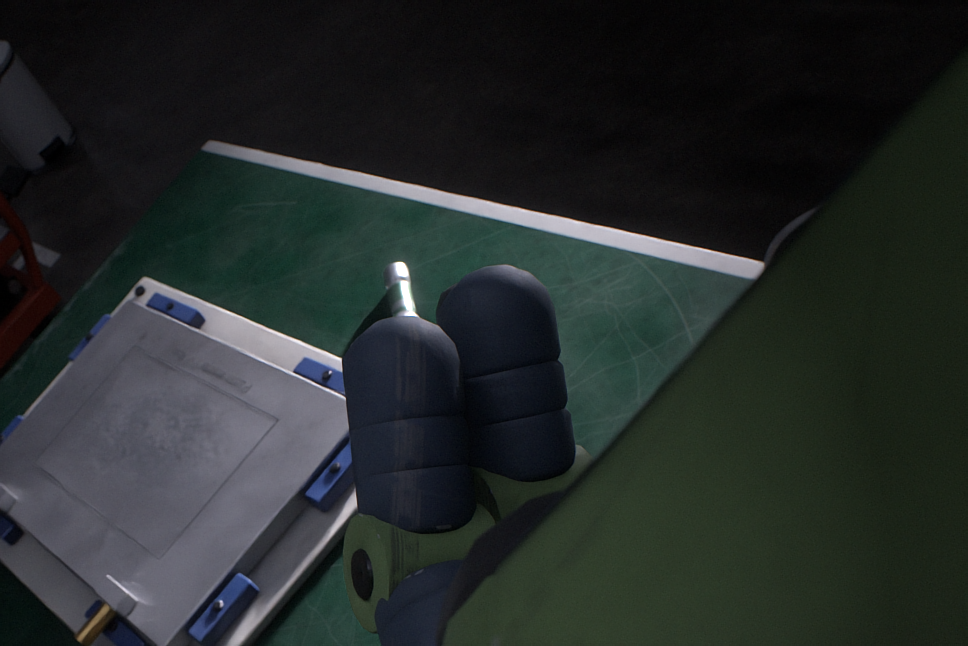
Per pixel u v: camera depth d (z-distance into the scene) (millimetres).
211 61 2497
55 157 2679
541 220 525
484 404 120
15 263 2529
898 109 1398
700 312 446
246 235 654
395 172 1911
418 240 565
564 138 1716
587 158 1665
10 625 591
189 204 707
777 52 1560
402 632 108
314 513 498
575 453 123
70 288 2332
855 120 1426
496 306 117
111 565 537
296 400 522
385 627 111
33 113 2588
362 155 1990
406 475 111
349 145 2029
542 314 117
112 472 574
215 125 2340
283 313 596
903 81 1415
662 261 470
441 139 1886
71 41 3009
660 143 1597
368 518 113
